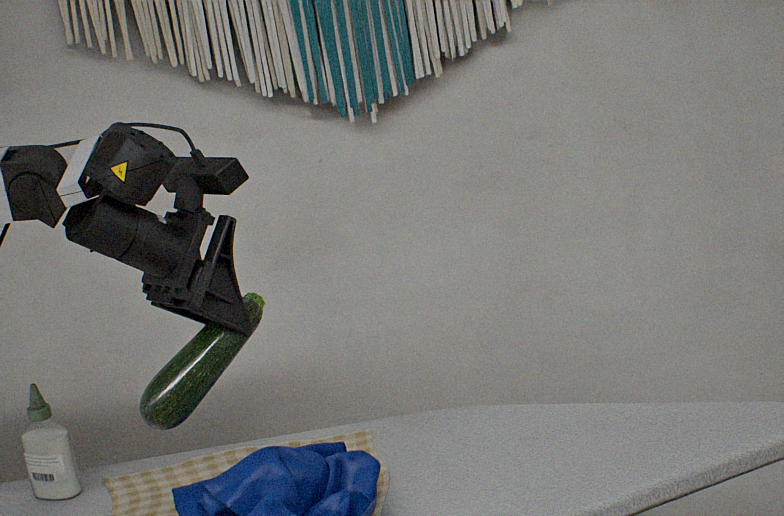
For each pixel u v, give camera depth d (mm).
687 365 2574
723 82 2467
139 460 2437
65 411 2543
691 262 2533
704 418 2299
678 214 2514
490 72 2447
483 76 2448
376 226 2496
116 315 2510
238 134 2451
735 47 2455
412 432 2389
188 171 2117
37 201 2020
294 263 2504
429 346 2546
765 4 2442
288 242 2495
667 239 2523
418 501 2212
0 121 2430
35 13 2394
